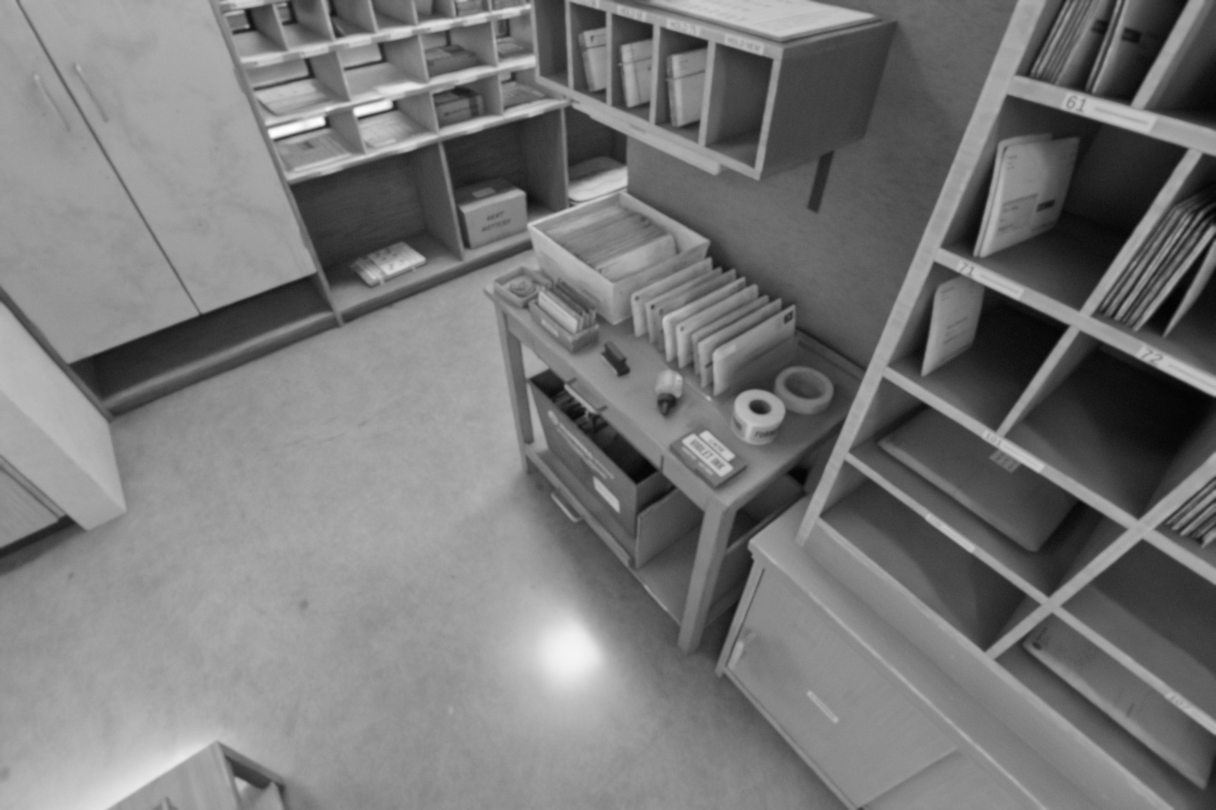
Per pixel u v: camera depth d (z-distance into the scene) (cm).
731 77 88.1
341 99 204.8
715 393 115.1
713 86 86.9
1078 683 73.4
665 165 141.5
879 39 85.9
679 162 137.2
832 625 92.6
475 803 128.1
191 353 226.1
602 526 159.4
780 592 105.8
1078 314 50.4
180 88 168.7
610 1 95.1
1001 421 63.9
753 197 124.4
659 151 140.9
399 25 203.5
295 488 189.6
